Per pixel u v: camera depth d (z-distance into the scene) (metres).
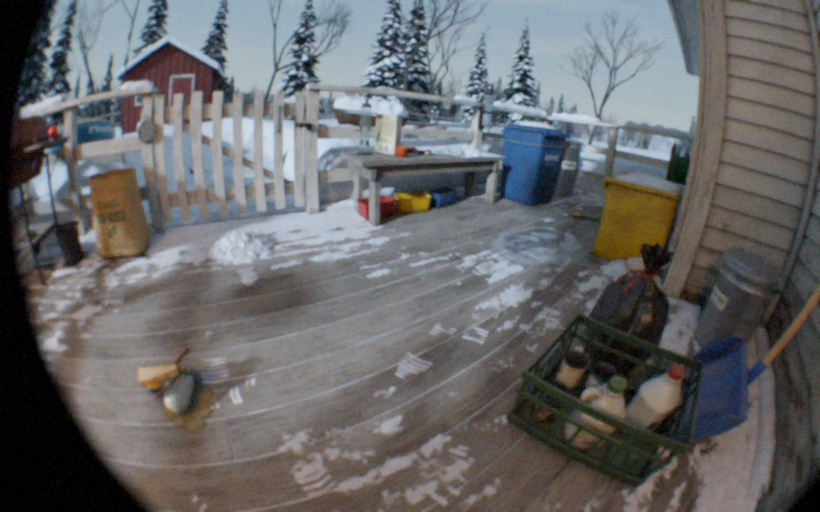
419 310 1.014
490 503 0.320
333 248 1.399
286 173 2.868
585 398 0.467
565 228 2.087
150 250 0.837
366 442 0.447
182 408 0.272
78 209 0.466
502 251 1.615
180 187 1.116
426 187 2.639
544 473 0.394
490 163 2.408
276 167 1.579
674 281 1.118
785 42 0.563
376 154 1.869
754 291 0.568
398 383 0.658
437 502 0.319
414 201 2.089
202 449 0.221
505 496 0.338
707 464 0.263
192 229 1.203
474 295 1.161
